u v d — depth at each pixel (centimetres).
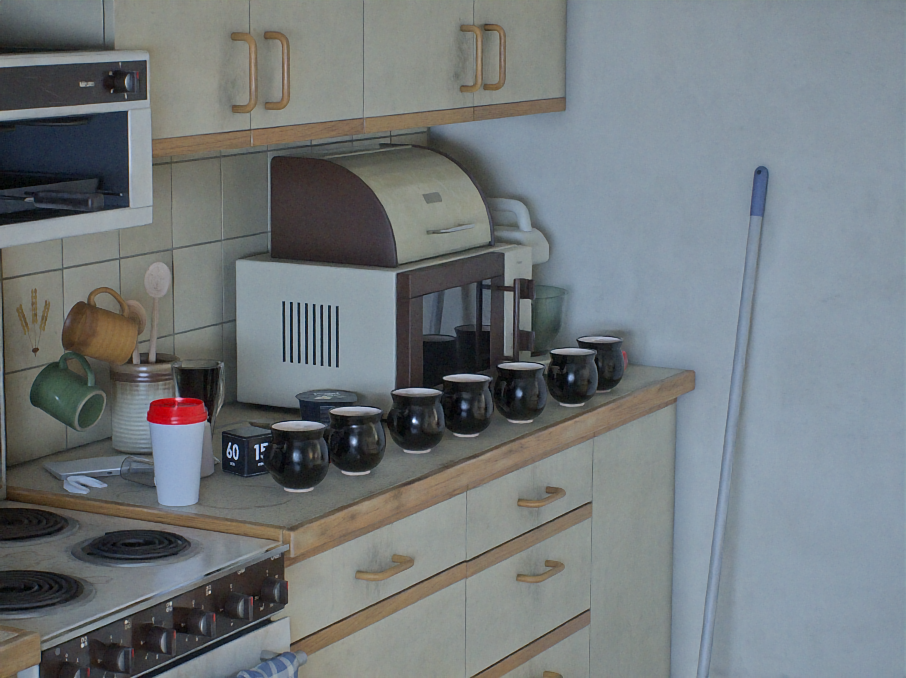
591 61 442.1
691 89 432.5
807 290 426.8
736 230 432.2
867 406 424.3
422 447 360.6
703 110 432.0
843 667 434.4
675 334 441.7
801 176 424.1
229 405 401.6
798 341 429.2
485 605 375.1
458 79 405.1
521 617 388.0
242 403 403.6
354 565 334.7
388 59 382.1
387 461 356.0
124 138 308.3
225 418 389.8
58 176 312.1
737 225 431.9
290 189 391.7
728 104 429.3
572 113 445.7
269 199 409.5
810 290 426.5
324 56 363.6
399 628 349.0
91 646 272.8
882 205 417.2
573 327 452.5
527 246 416.9
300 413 379.1
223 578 297.6
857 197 419.3
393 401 361.7
